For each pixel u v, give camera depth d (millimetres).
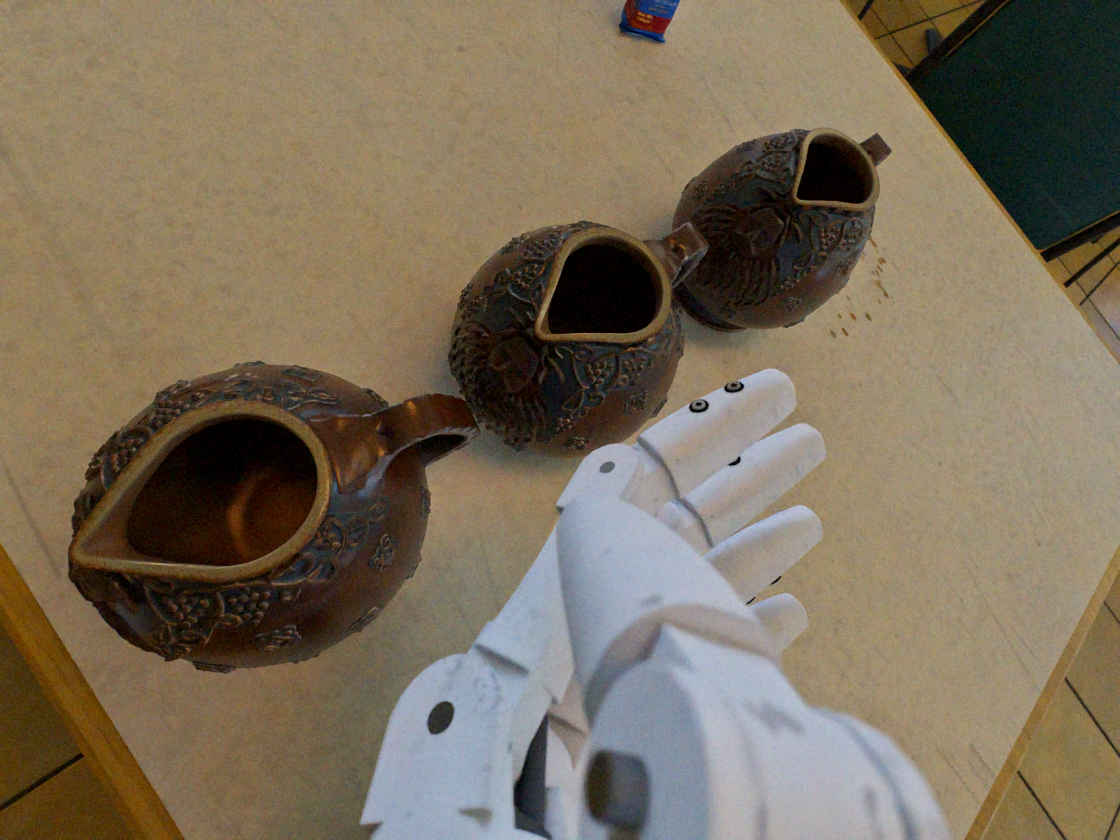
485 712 61
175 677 208
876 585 327
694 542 103
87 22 270
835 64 471
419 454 208
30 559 204
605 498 54
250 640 150
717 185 277
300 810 209
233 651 152
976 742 319
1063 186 709
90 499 139
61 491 213
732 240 271
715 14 436
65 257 237
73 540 127
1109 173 674
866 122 461
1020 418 416
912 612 330
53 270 234
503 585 257
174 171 263
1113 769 1314
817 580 315
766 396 92
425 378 274
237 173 272
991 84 706
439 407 172
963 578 351
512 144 333
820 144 281
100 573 138
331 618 161
